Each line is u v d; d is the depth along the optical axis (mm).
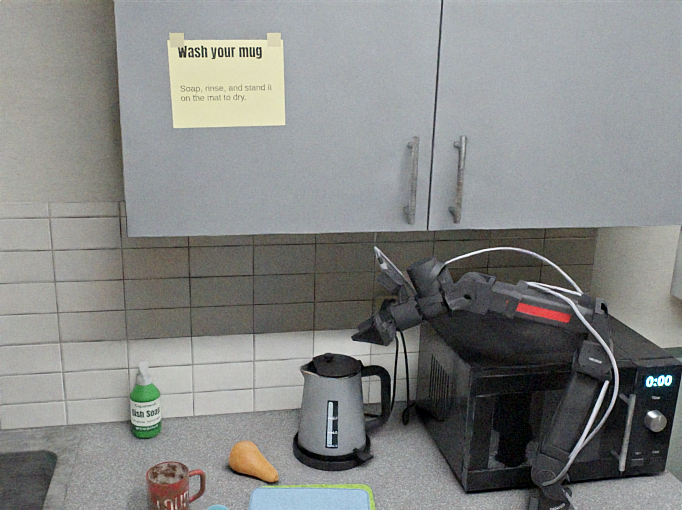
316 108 1324
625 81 1432
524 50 1373
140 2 1214
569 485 1561
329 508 1448
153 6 1220
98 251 1637
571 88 1413
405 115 1361
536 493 1529
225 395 1801
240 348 1774
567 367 1484
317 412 1575
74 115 1554
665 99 1461
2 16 1473
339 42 1299
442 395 1631
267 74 1288
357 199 1389
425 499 1496
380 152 1372
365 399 1885
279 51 1282
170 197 1316
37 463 1629
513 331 1660
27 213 1583
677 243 1955
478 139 1404
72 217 1604
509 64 1374
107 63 1538
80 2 1495
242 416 1805
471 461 1483
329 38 1293
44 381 1697
